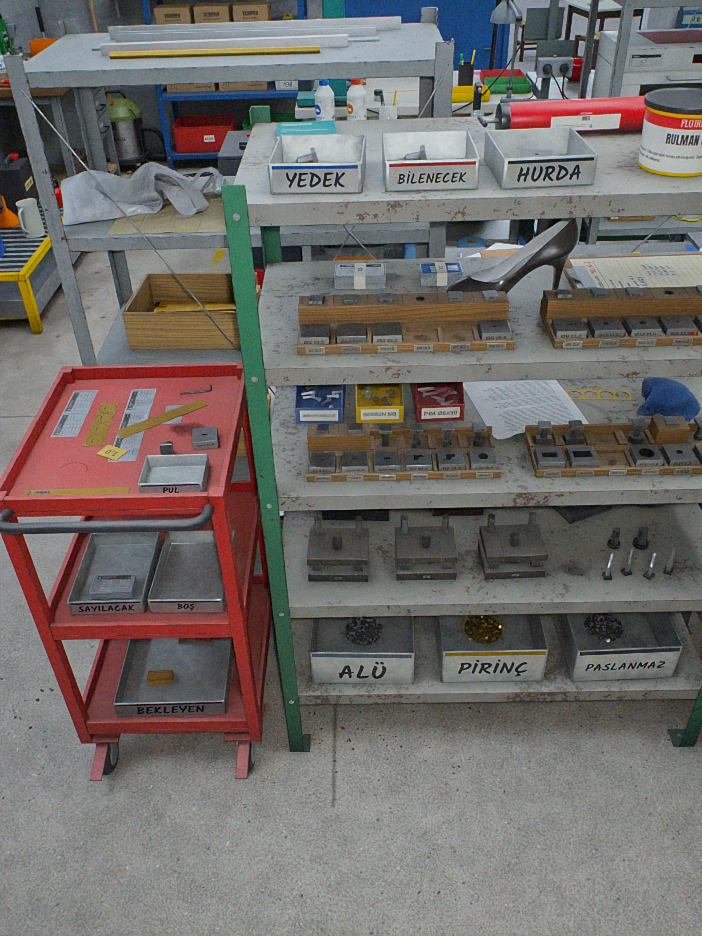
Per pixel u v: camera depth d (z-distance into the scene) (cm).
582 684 191.3
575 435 162.9
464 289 151.8
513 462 161.2
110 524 142.3
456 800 192.7
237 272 126.9
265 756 203.5
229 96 541.4
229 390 181.8
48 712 215.8
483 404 177.8
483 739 205.5
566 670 194.6
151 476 157.4
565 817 188.6
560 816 188.8
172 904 175.6
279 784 197.3
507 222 427.1
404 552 175.3
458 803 192.1
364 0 563.9
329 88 353.2
